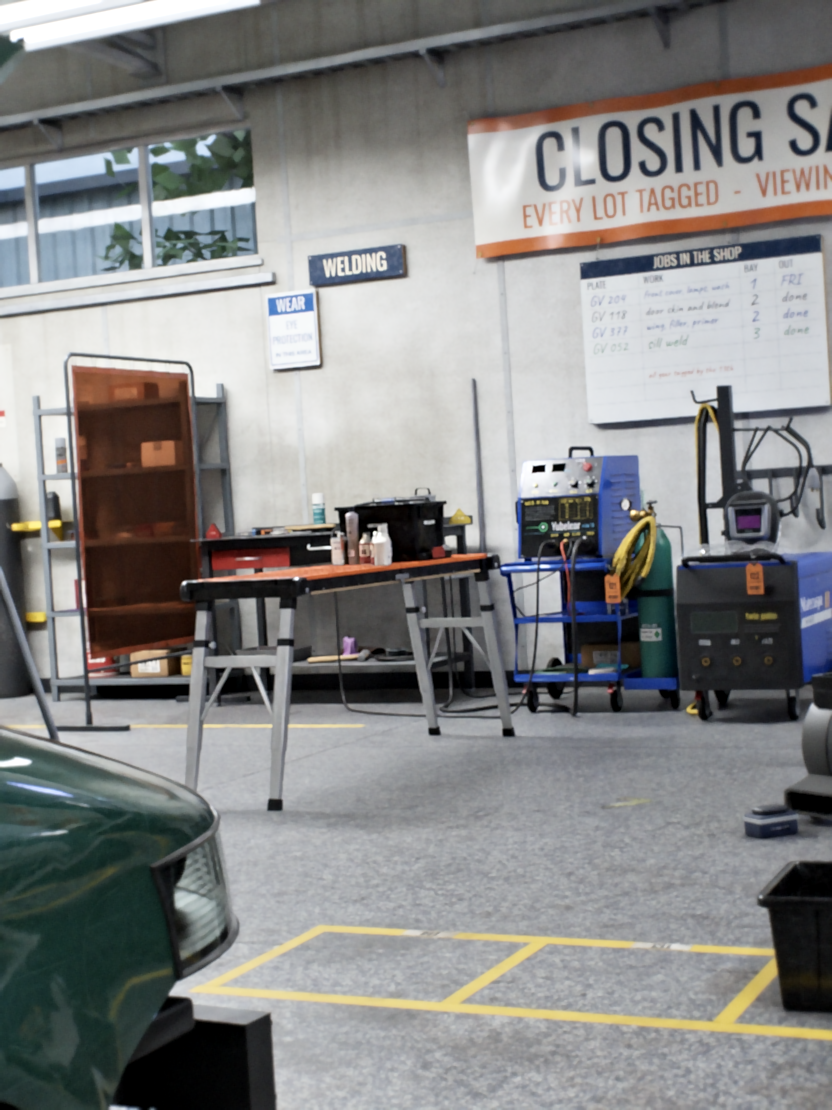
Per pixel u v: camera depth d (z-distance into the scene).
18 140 10.425
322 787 6.355
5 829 1.276
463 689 9.325
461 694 9.093
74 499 8.451
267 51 9.688
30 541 10.536
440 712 8.379
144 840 1.439
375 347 9.500
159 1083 1.847
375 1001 3.579
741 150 8.539
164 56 9.956
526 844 5.093
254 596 6.080
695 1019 3.330
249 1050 1.792
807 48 8.445
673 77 8.730
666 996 3.491
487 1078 3.065
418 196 9.348
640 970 3.691
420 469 9.423
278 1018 3.504
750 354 8.591
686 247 8.746
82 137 10.232
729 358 8.636
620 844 5.010
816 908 3.276
